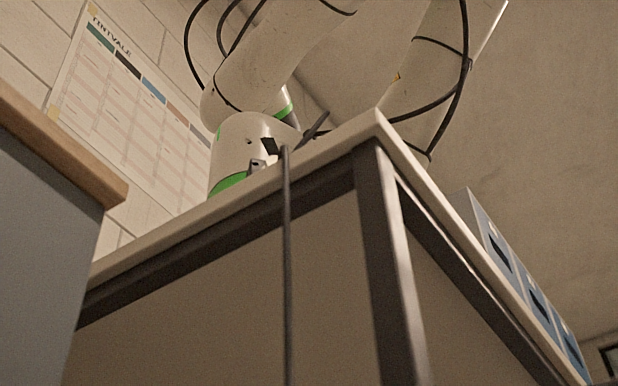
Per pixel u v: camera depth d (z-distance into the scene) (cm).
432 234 73.4
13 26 143.5
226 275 81.3
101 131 153.0
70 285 61.4
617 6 271.7
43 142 64.9
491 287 83.6
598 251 368.1
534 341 91.5
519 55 284.6
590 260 372.8
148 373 94.4
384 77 289.1
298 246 78.4
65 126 143.3
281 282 82.6
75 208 66.4
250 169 80.2
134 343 89.7
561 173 329.6
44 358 55.6
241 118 95.1
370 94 294.7
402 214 71.2
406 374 48.7
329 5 102.0
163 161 169.4
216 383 96.7
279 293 83.9
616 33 279.7
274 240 77.6
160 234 77.7
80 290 62.2
